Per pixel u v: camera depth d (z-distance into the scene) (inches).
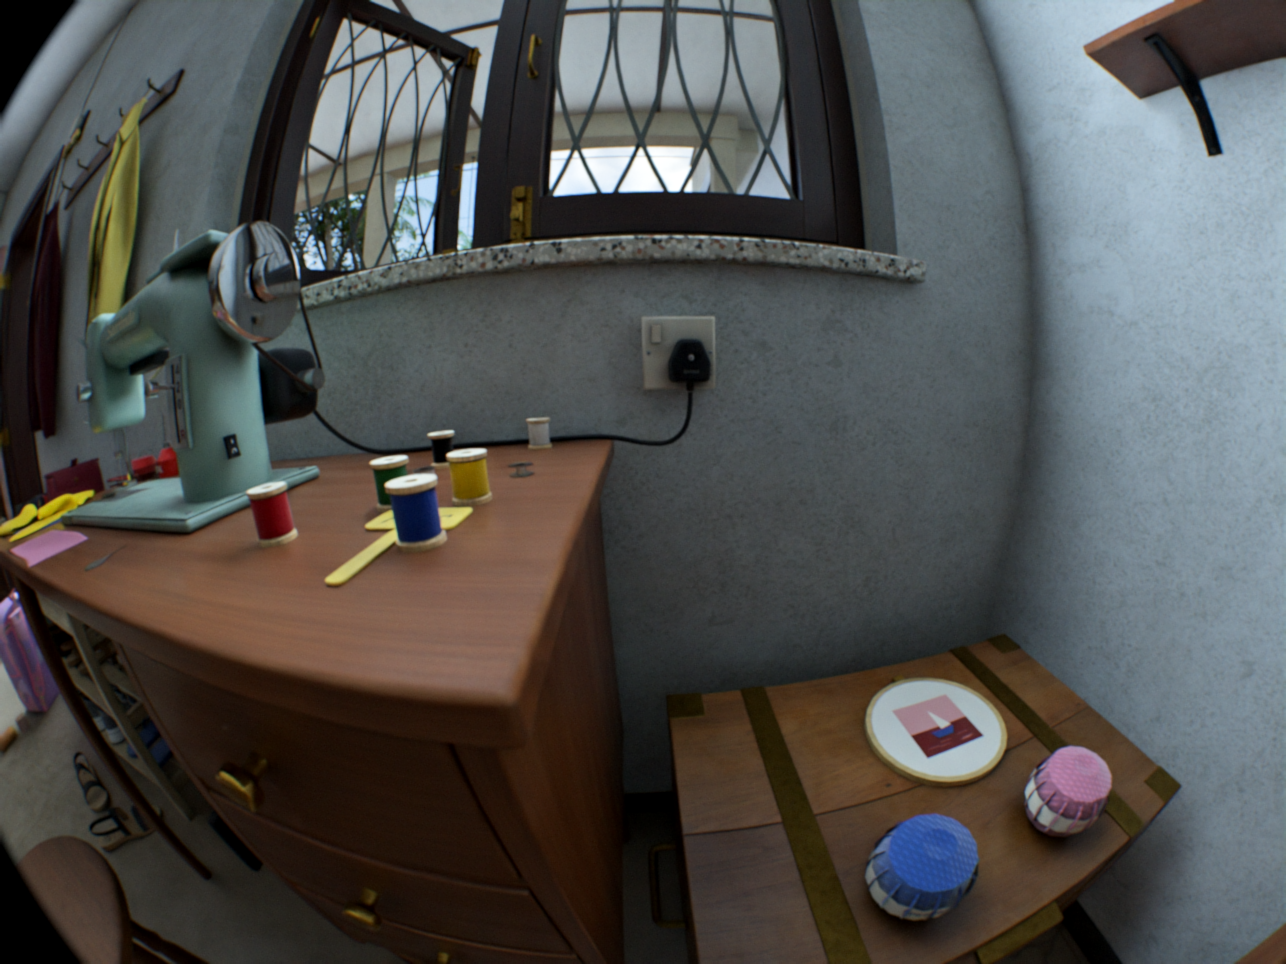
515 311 19.58
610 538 22.83
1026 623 23.71
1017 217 20.37
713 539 23.41
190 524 6.88
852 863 10.48
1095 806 7.58
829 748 16.22
